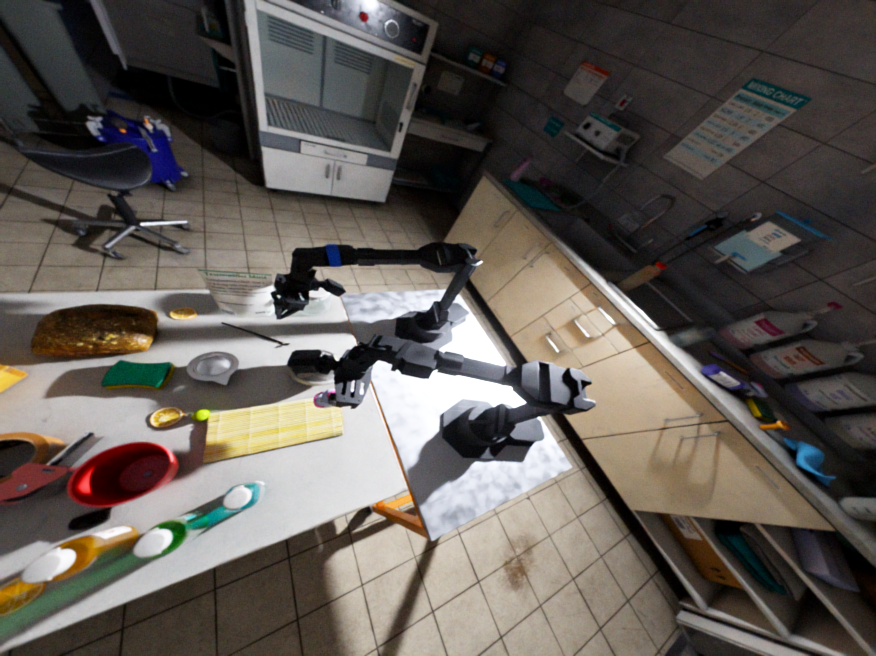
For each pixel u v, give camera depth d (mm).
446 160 3143
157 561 437
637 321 1277
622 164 1741
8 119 1674
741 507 1086
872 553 834
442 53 2174
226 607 894
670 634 1255
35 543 410
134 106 2483
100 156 1245
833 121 1134
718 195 1445
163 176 1901
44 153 1138
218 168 2316
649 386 1295
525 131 2361
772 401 1206
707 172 1463
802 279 1259
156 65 2360
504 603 1131
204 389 608
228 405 604
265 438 581
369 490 590
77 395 532
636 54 1643
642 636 1215
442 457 740
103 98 2407
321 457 599
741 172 1365
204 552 459
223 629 865
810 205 1211
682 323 1364
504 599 1139
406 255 619
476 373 464
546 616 1149
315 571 1012
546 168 2248
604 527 1466
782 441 1041
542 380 496
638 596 1310
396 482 616
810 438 1118
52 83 1639
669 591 1370
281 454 579
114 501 413
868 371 1153
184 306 711
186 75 2464
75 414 514
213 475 523
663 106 1576
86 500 399
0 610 367
